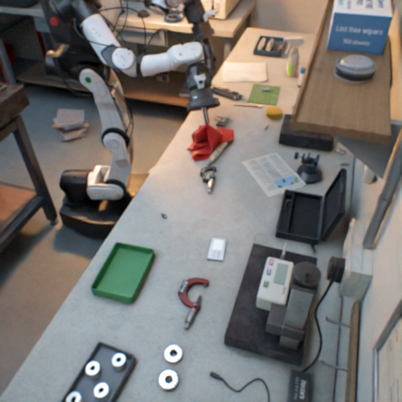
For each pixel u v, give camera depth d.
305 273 0.722
